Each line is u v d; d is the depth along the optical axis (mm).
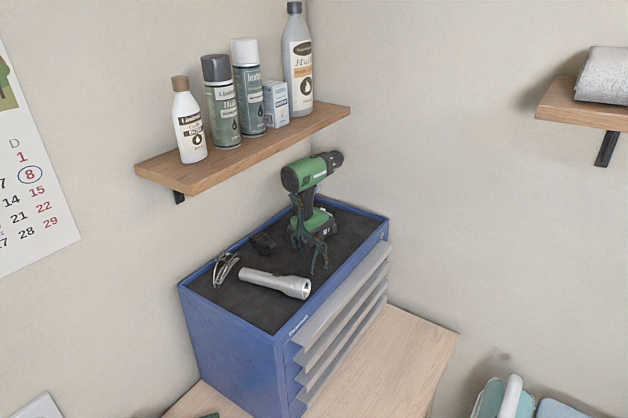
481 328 1126
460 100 884
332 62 1025
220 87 707
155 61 699
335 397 978
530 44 763
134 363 847
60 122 597
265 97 846
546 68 766
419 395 979
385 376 1027
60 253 651
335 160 963
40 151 582
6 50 519
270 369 779
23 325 633
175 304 901
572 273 910
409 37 887
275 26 927
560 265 918
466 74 853
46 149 591
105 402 811
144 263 798
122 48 644
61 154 611
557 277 935
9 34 517
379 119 1020
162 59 709
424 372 1035
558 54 745
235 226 1002
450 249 1070
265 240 935
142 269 798
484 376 1199
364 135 1067
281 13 932
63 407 733
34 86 557
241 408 957
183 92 659
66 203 634
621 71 539
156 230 800
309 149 1192
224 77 705
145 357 869
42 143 581
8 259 586
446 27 835
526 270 972
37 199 596
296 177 871
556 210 870
